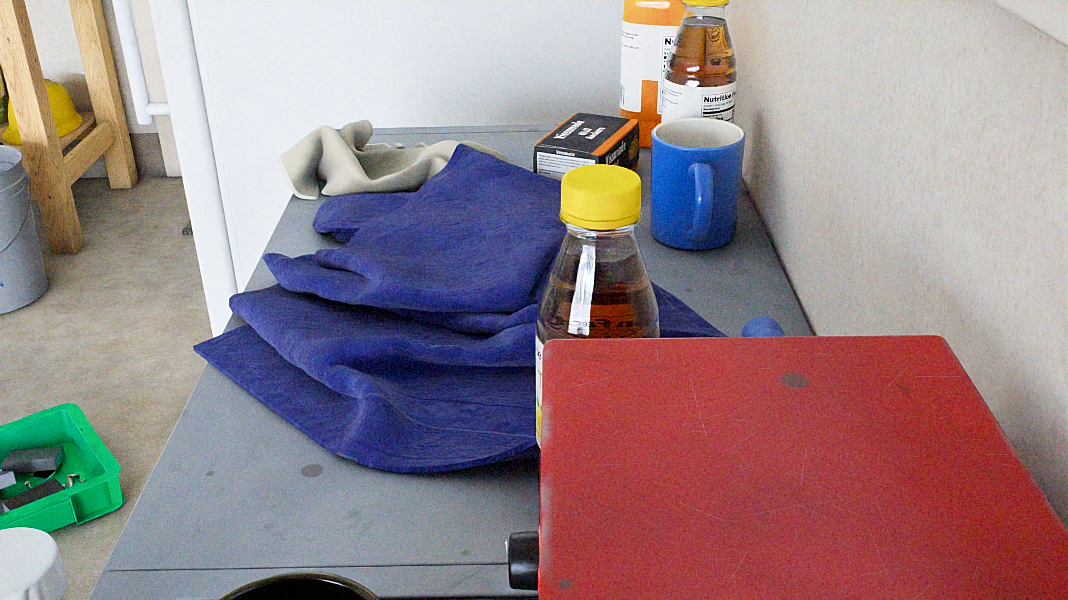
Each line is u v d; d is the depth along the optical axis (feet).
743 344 1.500
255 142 4.978
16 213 8.763
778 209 3.032
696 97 3.124
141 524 2.038
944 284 1.791
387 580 1.891
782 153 2.968
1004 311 1.560
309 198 3.412
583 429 1.328
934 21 1.813
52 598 0.971
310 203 3.391
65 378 8.038
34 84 9.189
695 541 1.144
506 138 3.880
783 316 2.689
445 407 2.340
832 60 2.445
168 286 9.329
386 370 2.427
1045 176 1.425
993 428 1.312
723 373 1.435
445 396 2.378
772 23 3.062
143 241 10.161
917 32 1.895
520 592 1.859
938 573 1.093
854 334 2.314
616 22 4.712
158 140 11.443
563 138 3.377
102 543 6.396
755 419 1.339
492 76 4.829
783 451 1.280
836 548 1.129
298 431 2.296
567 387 1.413
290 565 1.931
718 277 2.884
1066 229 1.371
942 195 1.792
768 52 3.123
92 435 6.922
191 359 8.241
